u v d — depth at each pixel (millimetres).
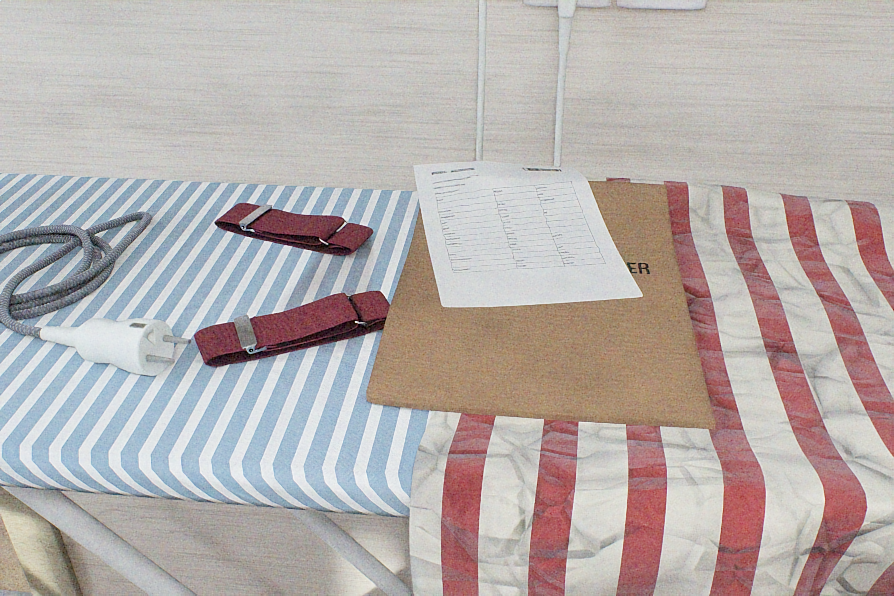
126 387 549
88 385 551
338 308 595
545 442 496
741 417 521
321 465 490
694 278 657
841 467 473
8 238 695
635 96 845
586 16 809
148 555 1300
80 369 565
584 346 577
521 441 496
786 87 824
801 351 578
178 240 712
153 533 1272
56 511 664
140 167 946
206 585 1324
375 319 591
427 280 643
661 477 458
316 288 649
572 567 467
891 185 865
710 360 570
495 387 539
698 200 743
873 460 484
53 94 910
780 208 733
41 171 962
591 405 524
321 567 1273
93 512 1261
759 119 844
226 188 795
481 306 615
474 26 825
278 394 543
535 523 460
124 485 497
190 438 509
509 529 463
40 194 785
